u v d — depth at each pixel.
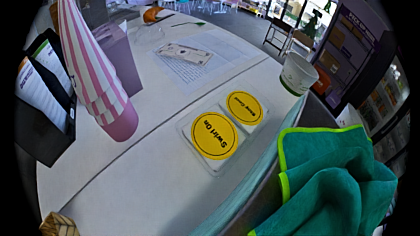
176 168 0.147
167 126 0.176
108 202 0.102
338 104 1.407
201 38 0.346
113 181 0.119
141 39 0.330
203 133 0.166
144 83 0.218
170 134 0.170
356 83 0.944
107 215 0.092
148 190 0.126
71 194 0.081
